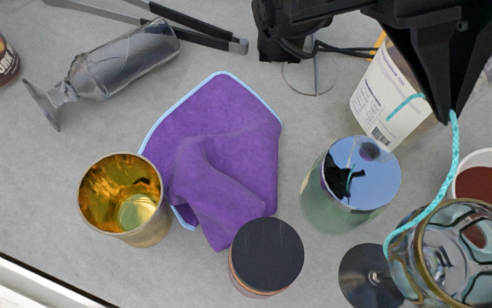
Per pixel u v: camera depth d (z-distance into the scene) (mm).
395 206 496
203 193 425
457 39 242
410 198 499
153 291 461
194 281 465
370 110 457
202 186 429
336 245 480
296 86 550
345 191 386
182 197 419
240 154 480
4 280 893
